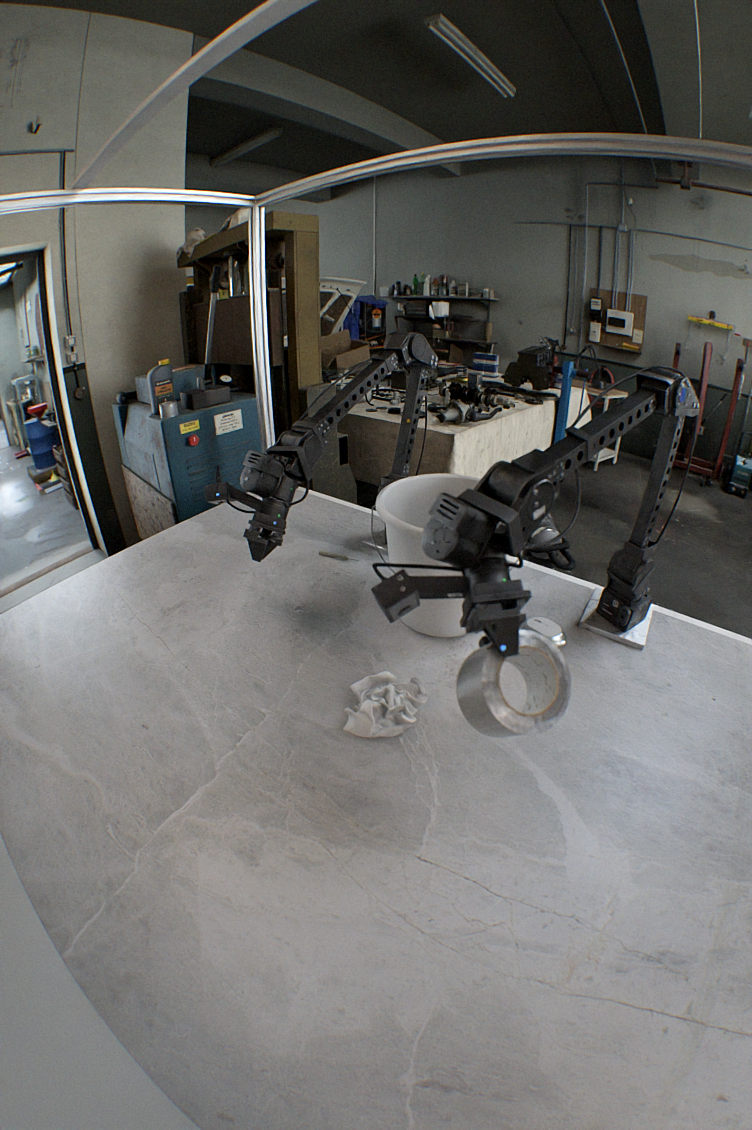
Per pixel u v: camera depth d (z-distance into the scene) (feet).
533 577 3.627
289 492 2.654
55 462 12.967
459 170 13.205
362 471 8.268
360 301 15.540
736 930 0.974
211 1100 0.529
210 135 9.845
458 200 14.030
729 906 1.094
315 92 7.301
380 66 6.689
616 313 12.586
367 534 4.283
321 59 6.211
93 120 4.170
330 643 2.933
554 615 3.172
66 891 1.188
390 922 1.330
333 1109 0.569
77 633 2.836
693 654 2.669
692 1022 0.674
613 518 9.868
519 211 12.954
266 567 3.754
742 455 11.201
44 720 2.066
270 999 0.975
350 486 7.274
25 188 3.986
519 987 1.019
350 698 2.506
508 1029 0.857
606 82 5.988
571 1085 0.585
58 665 2.509
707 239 9.492
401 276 17.221
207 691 2.487
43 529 9.307
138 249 6.350
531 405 9.025
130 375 7.377
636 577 2.616
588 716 2.307
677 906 1.187
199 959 1.082
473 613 1.508
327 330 13.820
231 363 6.614
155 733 2.150
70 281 5.559
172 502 5.490
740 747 1.893
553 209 12.192
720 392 11.612
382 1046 0.825
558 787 1.905
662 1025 0.711
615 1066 0.612
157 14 3.312
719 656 2.612
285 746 2.174
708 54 3.476
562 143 1.945
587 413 11.931
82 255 5.508
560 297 13.780
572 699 2.438
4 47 1.977
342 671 2.703
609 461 13.750
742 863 1.264
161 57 4.220
